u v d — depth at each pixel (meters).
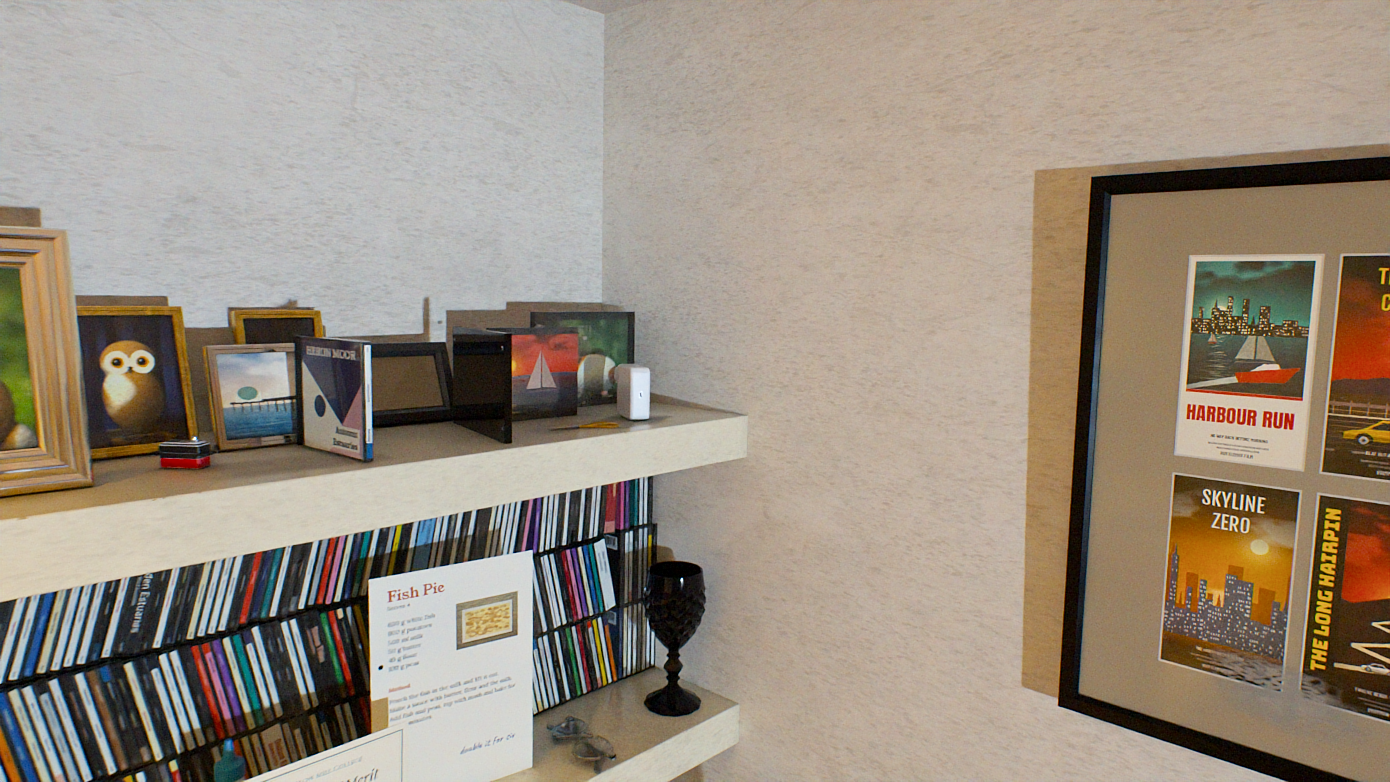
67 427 0.772
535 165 1.408
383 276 1.237
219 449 0.952
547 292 1.448
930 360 1.117
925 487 1.134
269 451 0.968
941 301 1.102
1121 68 0.943
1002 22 1.026
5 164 0.921
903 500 1.157
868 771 1.222
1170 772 0.956
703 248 1.365
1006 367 1.050
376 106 1.208
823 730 1.270
